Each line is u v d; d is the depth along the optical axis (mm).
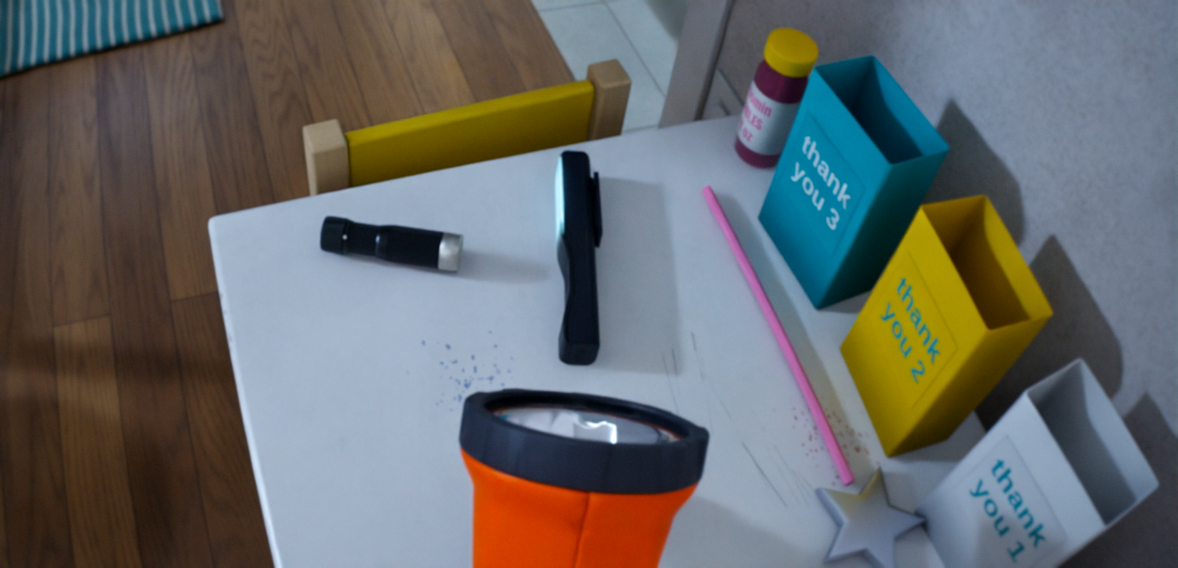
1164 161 432
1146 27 424
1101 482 446
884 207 572
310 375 613
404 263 661
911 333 539
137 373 1177
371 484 568
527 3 1651
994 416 625
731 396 610
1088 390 449
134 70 1526
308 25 1600
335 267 667
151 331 1217
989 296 531
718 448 586
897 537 537
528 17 1627
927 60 634
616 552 348
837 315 651
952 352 497
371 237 655
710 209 709
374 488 566
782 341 627
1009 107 559
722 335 640
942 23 608
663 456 344
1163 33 412
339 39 1578
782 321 647
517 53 1567
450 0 1650
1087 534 401
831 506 551
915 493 564
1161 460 458
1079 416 459
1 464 1085
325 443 583
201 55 1550
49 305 1235
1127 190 466
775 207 675
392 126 735
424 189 713
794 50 658
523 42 1585
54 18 1595
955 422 562
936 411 535
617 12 1646
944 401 525
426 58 1553
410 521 553
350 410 598
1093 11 463
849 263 614
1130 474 422
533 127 780
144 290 1256
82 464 1094
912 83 658
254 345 625
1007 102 560
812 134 607
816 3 758
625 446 339
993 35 558
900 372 555
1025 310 496
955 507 512
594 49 1581
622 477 338
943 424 558
